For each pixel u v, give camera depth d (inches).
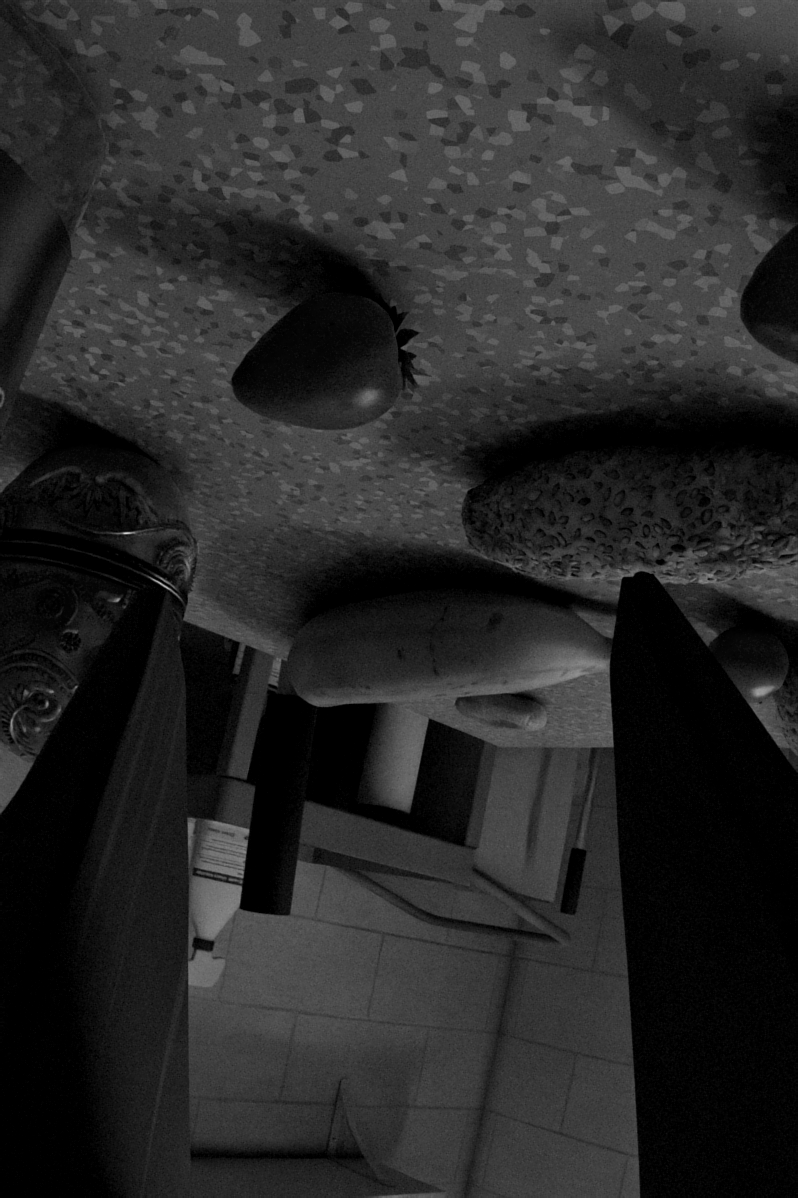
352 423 6.20
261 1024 79.72
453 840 68.51
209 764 76.45
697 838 2.86
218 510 10.46
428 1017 92.62
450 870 66.43
